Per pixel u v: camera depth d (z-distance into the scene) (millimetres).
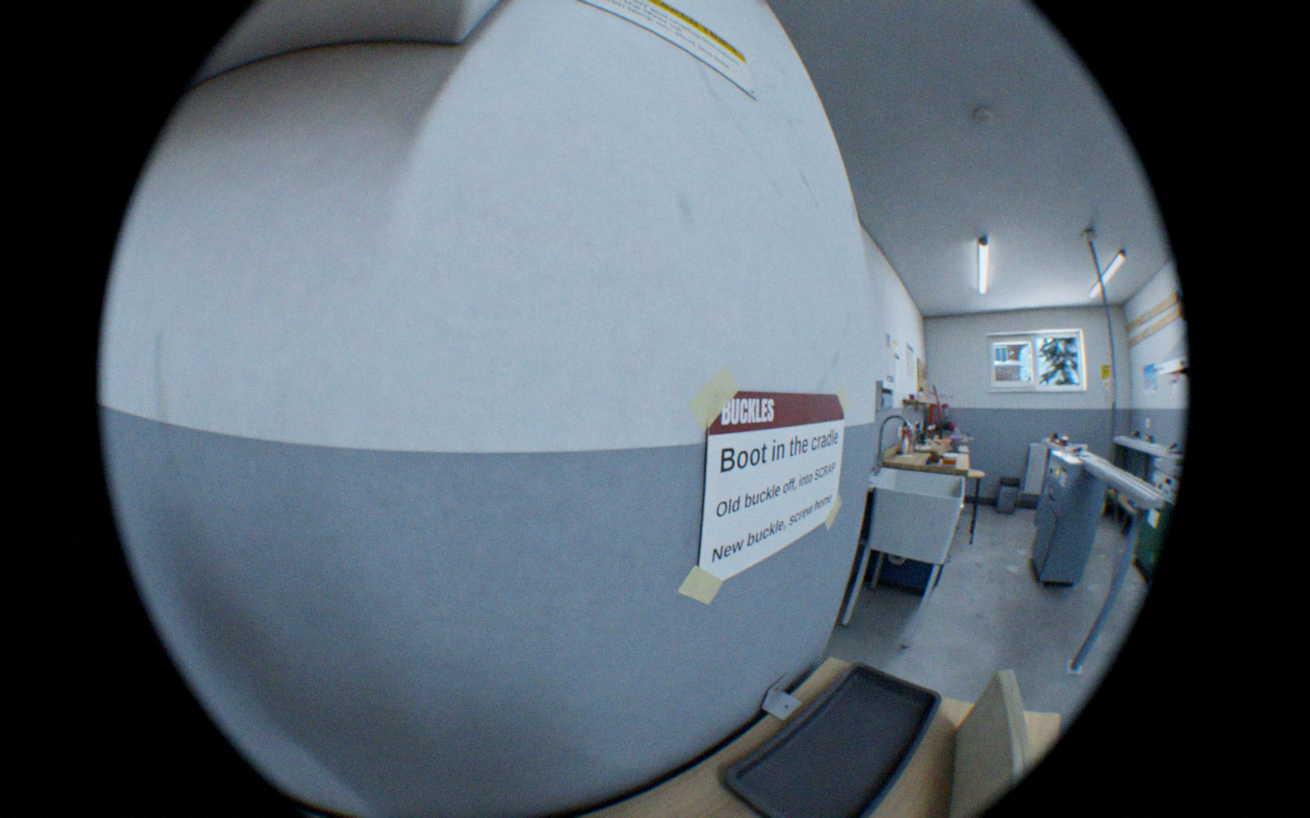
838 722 166
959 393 2716
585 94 123
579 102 121
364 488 78
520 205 110
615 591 131
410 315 89
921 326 3030
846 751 119
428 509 91
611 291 133
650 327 144
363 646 64
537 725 101
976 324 2480
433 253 93
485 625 97
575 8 112
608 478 131
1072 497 543
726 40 207
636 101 141
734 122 191
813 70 645
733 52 206
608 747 123
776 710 214
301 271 62
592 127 126
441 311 96
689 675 160
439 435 95
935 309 2755
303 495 63
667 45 157
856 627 1148
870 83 598
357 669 58
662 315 148
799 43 543
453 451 98
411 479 88
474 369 103
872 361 327
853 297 295
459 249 98
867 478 323
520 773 86
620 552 134
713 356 166
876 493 1223
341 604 64
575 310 124
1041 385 1686
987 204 876
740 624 187
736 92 200
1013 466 1915
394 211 82
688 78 166
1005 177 610
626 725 132
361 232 75
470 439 102
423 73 74
